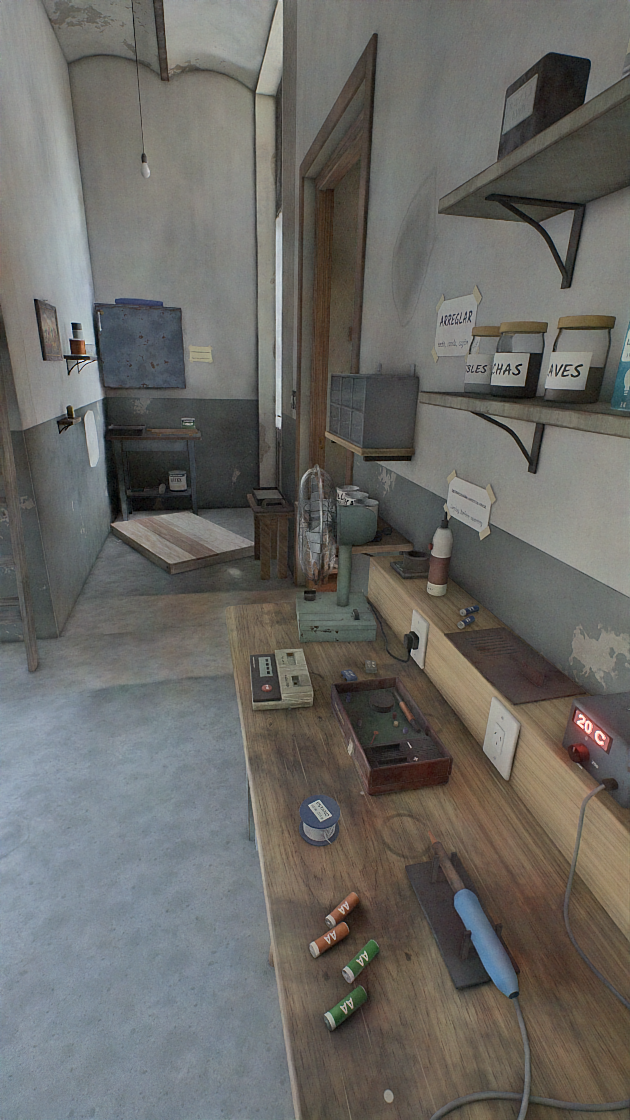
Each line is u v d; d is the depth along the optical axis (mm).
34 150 2854
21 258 2513
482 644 1011
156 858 1563
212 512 5212
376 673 1146
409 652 1170
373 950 589
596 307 823
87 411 3857
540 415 666
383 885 677
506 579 1102
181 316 4422
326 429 3457
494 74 1053
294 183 2938
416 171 1421
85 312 4014
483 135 1102
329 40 2140
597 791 650
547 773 750
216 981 1258
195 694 2339
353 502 1830
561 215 888
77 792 1792
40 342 2744
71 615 3026
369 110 1702
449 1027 533
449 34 1216
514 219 926
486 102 1085
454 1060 508
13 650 2646
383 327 1722
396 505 1689
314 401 3051
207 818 1705
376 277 1760
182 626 2939
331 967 583
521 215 823
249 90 4192
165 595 3323
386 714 957
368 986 566
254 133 4301
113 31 3645
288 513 3409
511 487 1070
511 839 749
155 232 4390
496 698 866
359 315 1922
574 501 894
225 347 4832
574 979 579
